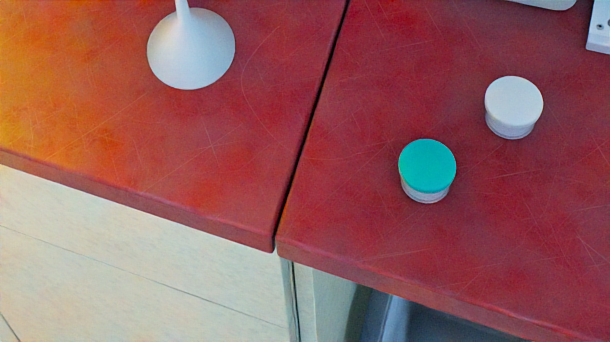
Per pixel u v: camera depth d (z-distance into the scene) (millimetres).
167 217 848
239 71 877
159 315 1124
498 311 721
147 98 884
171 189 831
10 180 988
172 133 859
